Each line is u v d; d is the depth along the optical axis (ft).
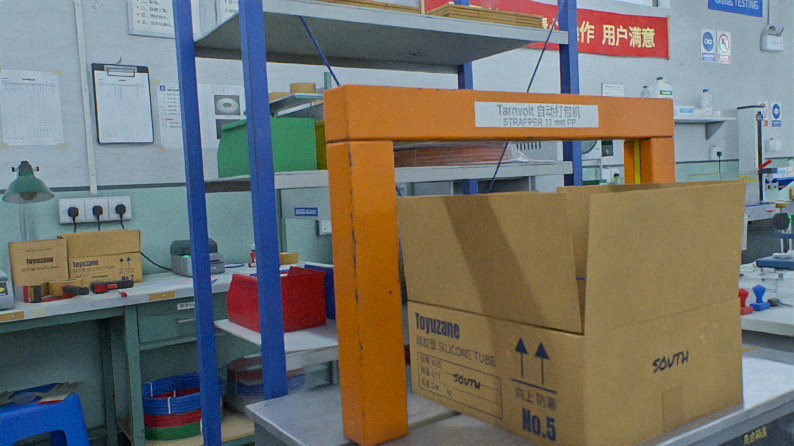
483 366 3.386
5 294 6.981
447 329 3.613
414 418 3.532
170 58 9.721
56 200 8.919
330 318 5.193
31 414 7.365
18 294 7.486
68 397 7.649
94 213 8.975
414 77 12.170
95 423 9.234
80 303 7.257
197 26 9.914
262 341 4.131
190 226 5.215
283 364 4.124
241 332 4.871
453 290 3.533
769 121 19.152
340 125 3.106
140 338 7.729
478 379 3.427
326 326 4.914
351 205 3.086
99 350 9.244
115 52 9.304
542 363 3.035
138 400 7.682
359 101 3.093
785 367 4.108
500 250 3.172
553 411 3.003
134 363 7.650
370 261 3.140
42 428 7.415
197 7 9.910
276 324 4.094
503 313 3.229
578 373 2.862
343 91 3.061
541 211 2.909
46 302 7.376
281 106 9.823
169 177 9.734
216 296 8.222
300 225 10.923
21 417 7.304
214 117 10.090
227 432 8.465
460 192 12.688
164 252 9.709
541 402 3.060
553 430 3.011
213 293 8.201
